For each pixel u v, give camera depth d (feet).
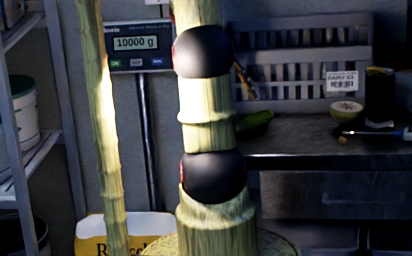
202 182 5.566
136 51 8.771
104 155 5.693
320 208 7.084
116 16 8.944
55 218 10.293
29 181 10.166
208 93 5.417
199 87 5.416
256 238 5.834
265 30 8.318
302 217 7.167
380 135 7.000
